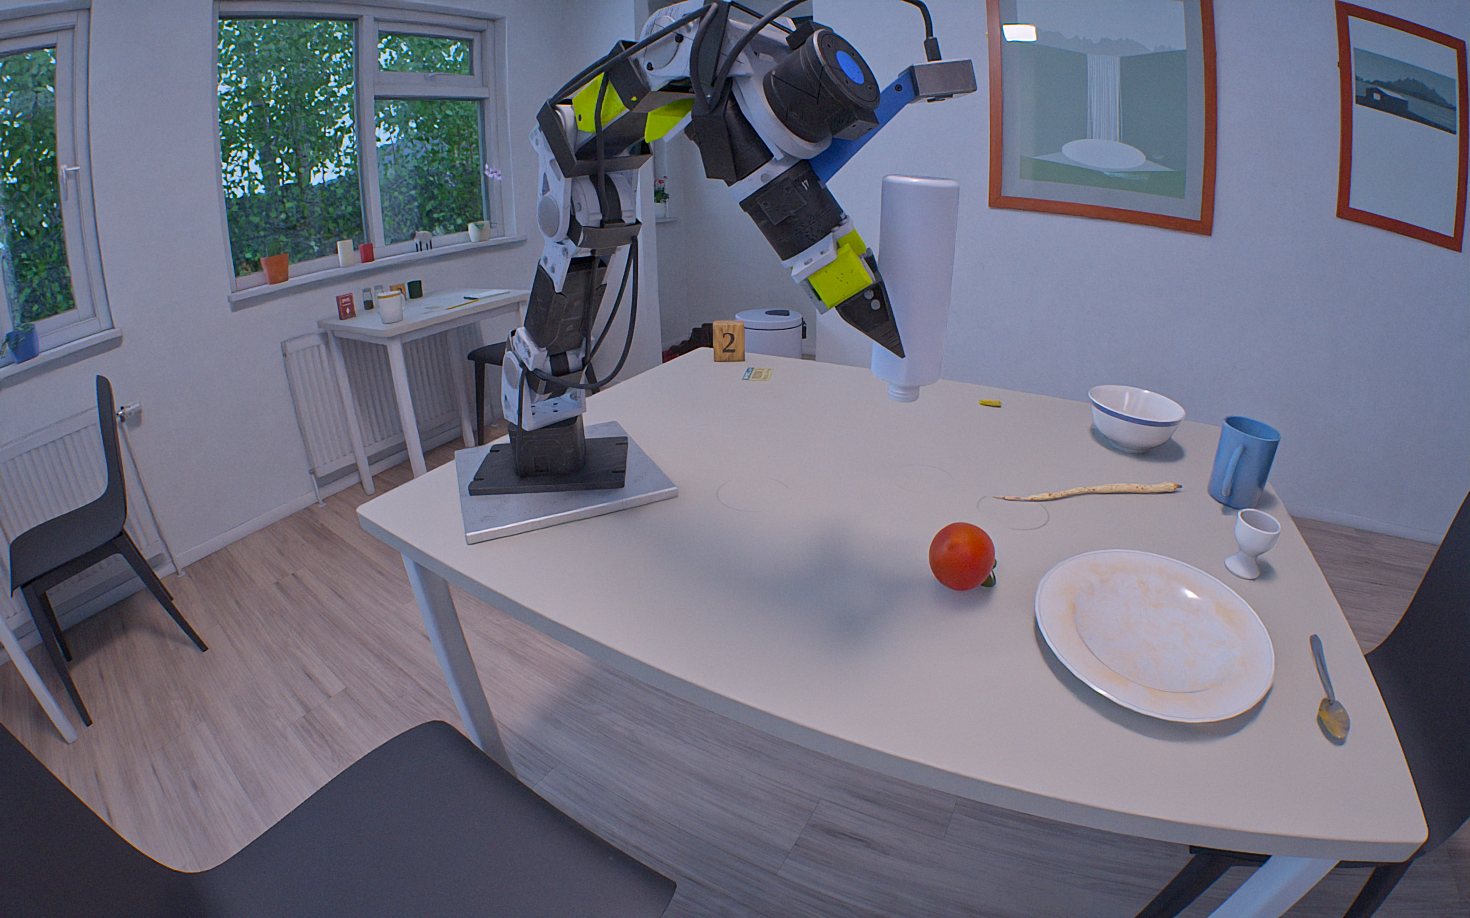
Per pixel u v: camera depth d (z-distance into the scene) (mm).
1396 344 1317
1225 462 553
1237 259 1641
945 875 826
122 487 1075
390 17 2046
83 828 260
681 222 4145
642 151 498
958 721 347
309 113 4673
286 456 2038
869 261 419
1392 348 1332
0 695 846
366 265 2164
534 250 3044
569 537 582
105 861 260
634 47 347
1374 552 1401
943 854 869
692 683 401
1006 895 763
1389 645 520
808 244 369
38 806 218
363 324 1792
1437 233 1073
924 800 990
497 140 2766
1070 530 551
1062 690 358
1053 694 356
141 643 1249
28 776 227
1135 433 673
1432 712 378
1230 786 245
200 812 810
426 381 2506
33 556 900
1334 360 1504
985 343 2305
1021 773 299
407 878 475
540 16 2660
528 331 587
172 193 1430
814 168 363
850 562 531
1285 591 401
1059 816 281
